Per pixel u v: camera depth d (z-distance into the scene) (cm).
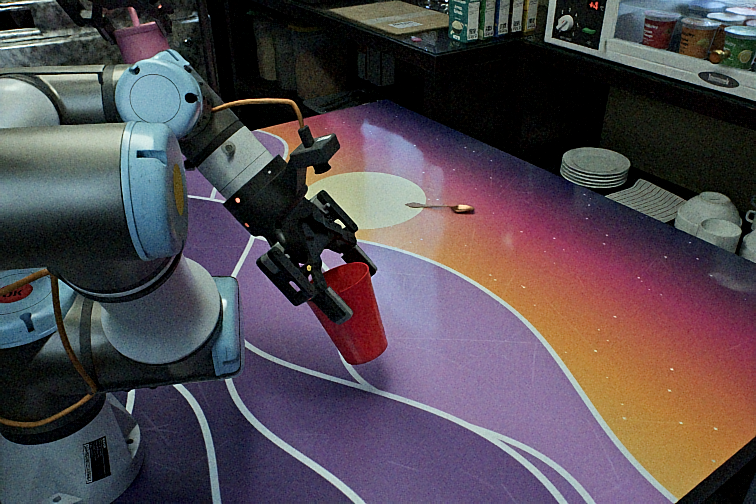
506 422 69.6
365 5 190.3
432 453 66.0
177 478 63.5
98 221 33.0
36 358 52.6
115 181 32.7
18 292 53.9
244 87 247.7
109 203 32.8
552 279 92.5
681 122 167.2
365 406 71.5
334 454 65.9
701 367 77.0
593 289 90.5
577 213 109.2
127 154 33.0
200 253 98.4
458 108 159.3
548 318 84.9
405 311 86.1
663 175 176.0
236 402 72.1
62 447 57.4
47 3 163.0
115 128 34.3
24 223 32.5
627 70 137.9
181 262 44.8
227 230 104.3
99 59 172.3
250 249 99.4
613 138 185.8
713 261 96.6
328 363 77.5
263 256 61.5
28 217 32.4
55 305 43.6
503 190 116.5
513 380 75.0
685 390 73.8
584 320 84.5
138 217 33.2
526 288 90.6
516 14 160.3
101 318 51.5
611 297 88.9
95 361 53.2
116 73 52.3
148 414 70.6
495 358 78.2
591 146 188.6
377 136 138.1
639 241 101.4
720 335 82.0
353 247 71.3
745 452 68.6
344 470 64.2
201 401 72.2
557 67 152.9
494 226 105.4
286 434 68.1
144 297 42.4
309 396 72.8
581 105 178.2
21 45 161.5
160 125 35.2
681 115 166.6
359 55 247.8
